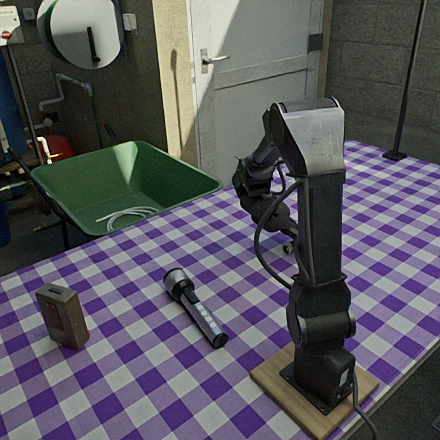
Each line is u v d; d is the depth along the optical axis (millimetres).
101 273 922
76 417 617
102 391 655
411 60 1248
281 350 693
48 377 683
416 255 926
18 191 2687
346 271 888
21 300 854
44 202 2708
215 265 928
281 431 584
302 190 513
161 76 1855
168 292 855
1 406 640
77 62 1848
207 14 1883
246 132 2335
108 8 1843
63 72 2903
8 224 2446
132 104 2183
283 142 509
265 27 2136
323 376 580
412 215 1076
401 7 2060
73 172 2020
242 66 2138
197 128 2093
